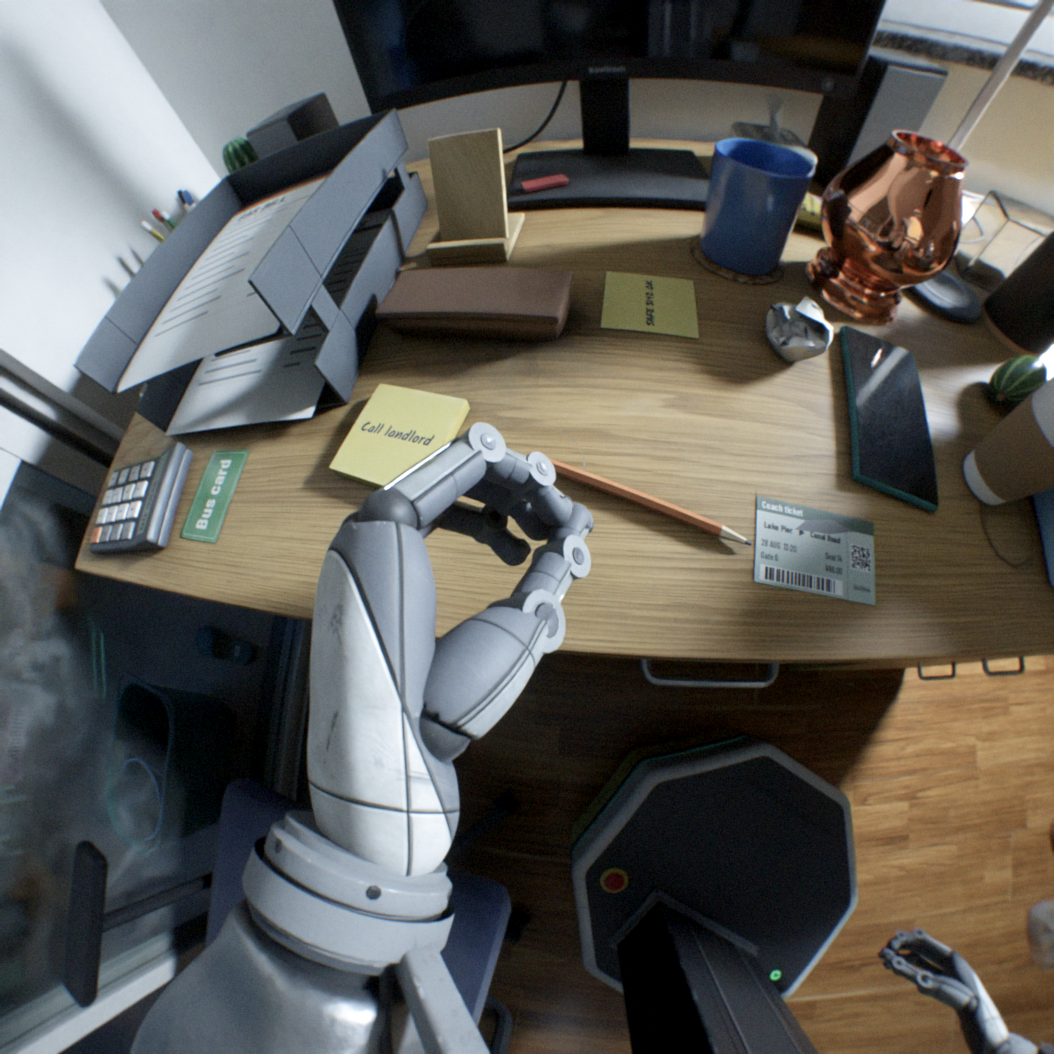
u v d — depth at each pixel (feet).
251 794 1.543
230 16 0.799
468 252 1.050
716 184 0.724
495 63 0.826
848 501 0.663
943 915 1.587
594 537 0.741
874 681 2.430
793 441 0.727
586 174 1.144
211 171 1.476
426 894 0.274
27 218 0.749
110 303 1.201
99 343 0.801
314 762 0.322
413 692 0.321
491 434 0.488
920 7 0.587
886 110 0.643
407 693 0.317
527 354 0.916
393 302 0.915
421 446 0.836
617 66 0.789
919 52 0.596
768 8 0.527
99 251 1.070
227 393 1.052
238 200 1.167
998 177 0.842
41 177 0.737
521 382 0.890
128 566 0.970
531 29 0.717
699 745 2.174
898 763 2.157
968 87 0.636
